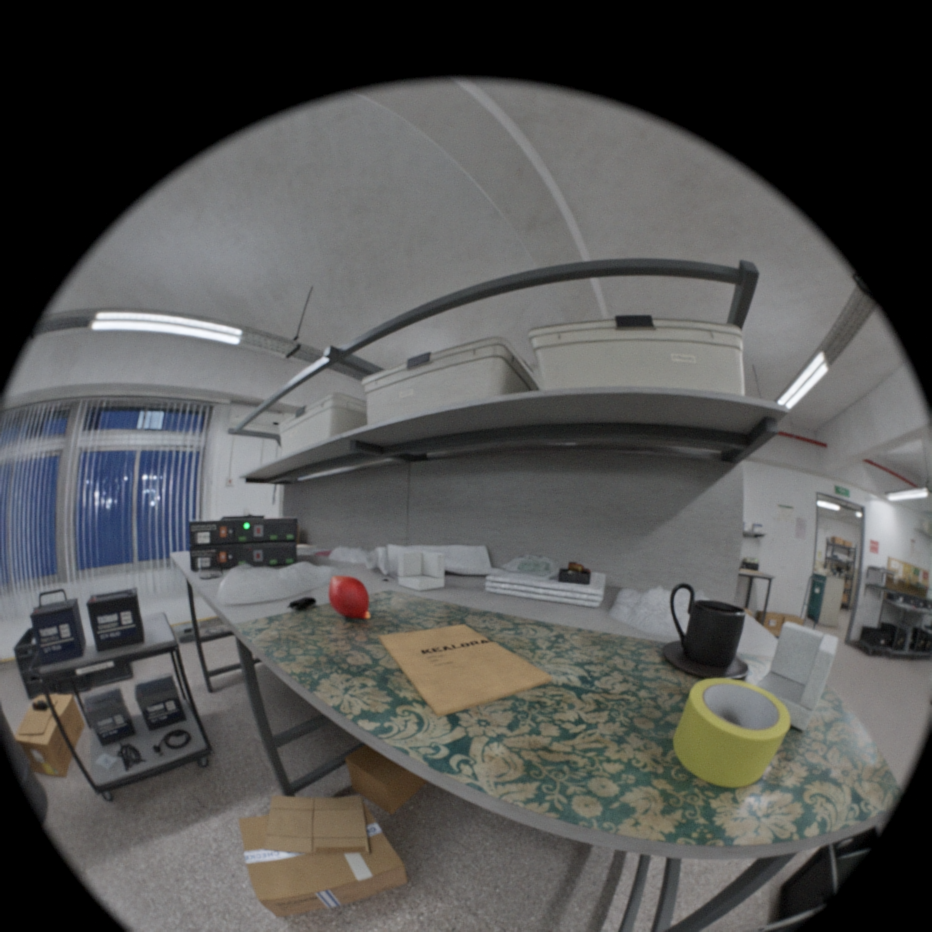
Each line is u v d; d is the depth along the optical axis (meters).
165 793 0.625
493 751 0.212
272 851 0.538
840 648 1.779
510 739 0.227
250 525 0.935
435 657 0.376
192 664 1.792
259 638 0.382
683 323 0.395
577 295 1.130
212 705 1.398
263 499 3.066
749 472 2.750
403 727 0.237
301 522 1.859
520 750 0.213
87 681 0.859
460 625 0.504
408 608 0.601
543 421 0.770
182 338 1.445
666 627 0.473
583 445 1.001
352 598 0.486
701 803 0.122
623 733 0.223
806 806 0.062
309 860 0.555
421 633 0.458
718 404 0.418
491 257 1.333
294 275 1.283
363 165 0.422
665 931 0.167
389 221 0.943
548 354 0.600
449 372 0.748
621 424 0.681
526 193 0.481
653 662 0.362
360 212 0.816
